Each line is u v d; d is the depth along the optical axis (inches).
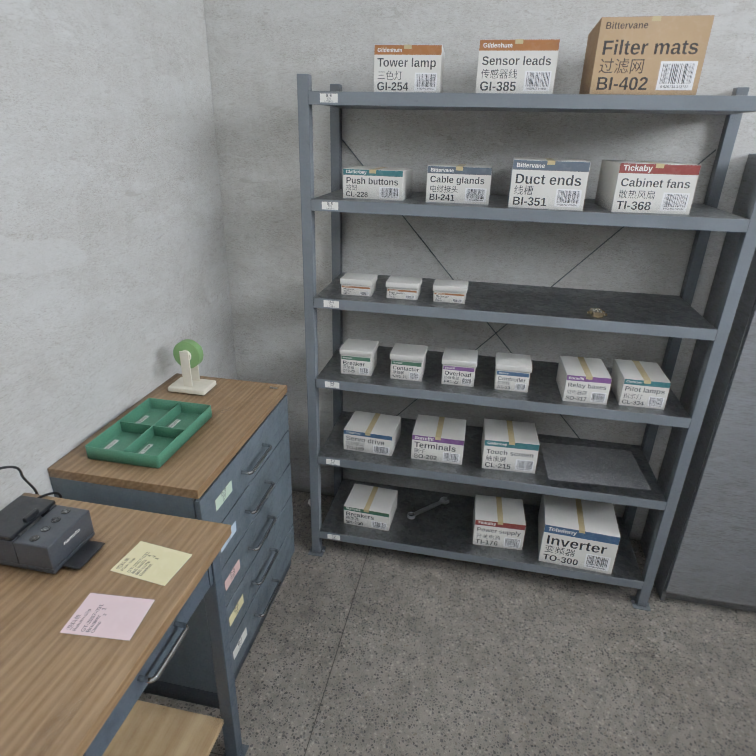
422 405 105.92
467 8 79.05
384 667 81.40
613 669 82.02
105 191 68.26
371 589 95.21
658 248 86.58
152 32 74.14
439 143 86.86
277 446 83.99
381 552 103.65
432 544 97.93
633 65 63.92
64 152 61.17
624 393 80.85
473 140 85.72
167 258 83.02
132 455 63.54
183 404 75.62
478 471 90.70
